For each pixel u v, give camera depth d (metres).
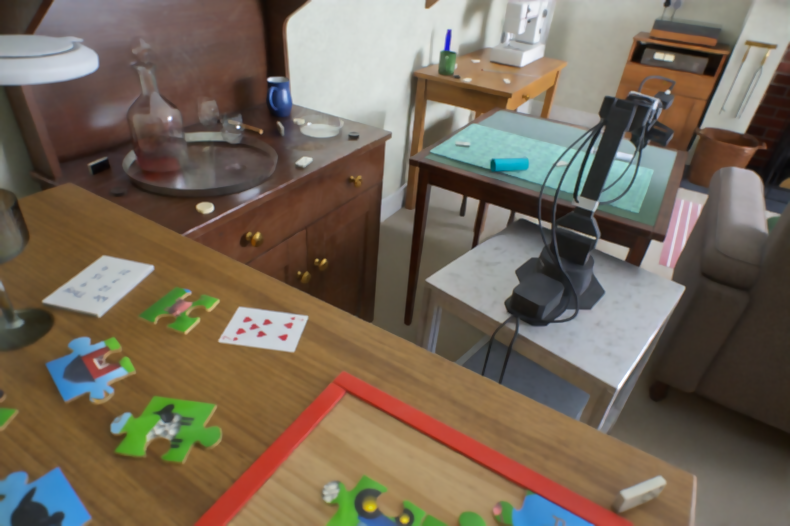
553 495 0.427
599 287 1.203
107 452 0.435
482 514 0.412
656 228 1.272
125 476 0.418
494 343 1.519
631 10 3.748
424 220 1.665
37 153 1.004
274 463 0.430
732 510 1.392
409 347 0.576
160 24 1.165
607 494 0.441
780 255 1.278
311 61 1.714
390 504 0.413
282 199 1.116
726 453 1.552
